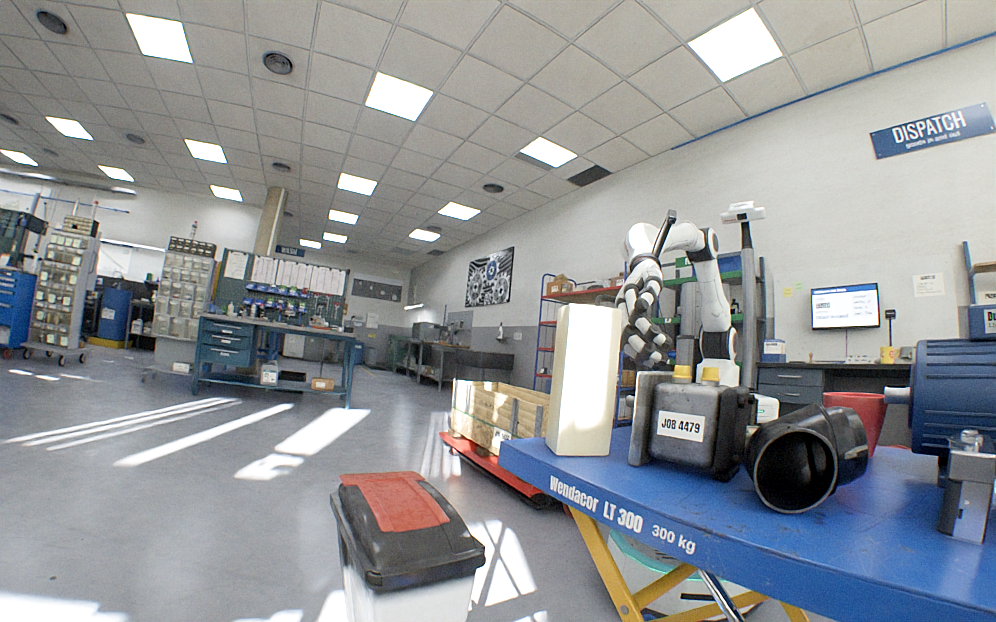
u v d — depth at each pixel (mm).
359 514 653
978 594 67
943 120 1207
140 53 1908
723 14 1682
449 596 613
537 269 5303
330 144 3910
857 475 222
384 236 7802
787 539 189
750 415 531
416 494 805
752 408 533
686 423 372
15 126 2222
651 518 275
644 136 3302
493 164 4292
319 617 739
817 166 2101
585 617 882
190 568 736
